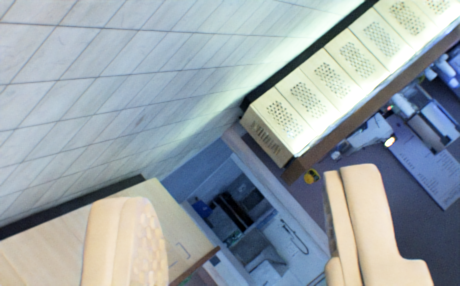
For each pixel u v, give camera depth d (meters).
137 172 5.247
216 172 8.974
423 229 6.680
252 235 12.207
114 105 3.448
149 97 3.783
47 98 2.746
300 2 4.514
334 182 0.126
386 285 0.108
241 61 4.686
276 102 5.989
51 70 2.551
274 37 4.814
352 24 6.119
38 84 2.572
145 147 4.735
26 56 2.314
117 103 3.456
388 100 5.918
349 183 0.125
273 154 5.952
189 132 5.425
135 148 4.545
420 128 6.247
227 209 11.853
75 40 2.485
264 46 4.820
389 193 6.742
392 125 6.859
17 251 3.646
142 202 0.135
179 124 4.914
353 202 0.121
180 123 4.911
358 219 0.118
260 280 11.658
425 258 6.597
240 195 11.775
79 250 4.025
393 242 0.116
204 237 5.232
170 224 4.997
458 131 6.280
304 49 6.098
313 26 5.519
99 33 2.586
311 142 5.787
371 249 0.114
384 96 5.905
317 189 6.639
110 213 0.129
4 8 1.971
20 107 2.629
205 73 4.241
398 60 6.062
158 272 0.140
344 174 0.127
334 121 6.258
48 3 2.126
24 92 2.541
